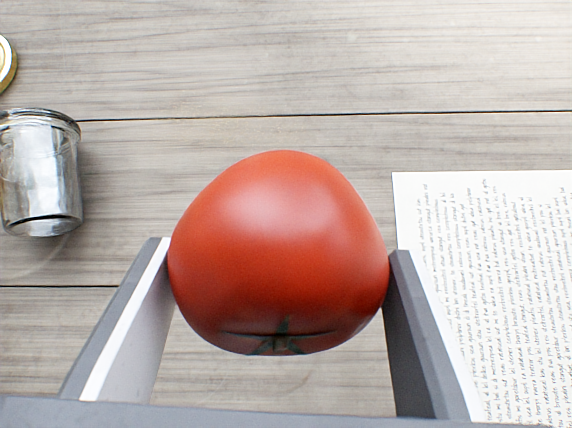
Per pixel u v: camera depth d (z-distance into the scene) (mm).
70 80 388
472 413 77
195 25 401
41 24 410
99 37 402
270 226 91
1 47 390
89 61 393
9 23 412
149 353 106
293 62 383
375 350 303
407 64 377
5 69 381
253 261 91
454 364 86
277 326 101
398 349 106
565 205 330
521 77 368
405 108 363
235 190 99
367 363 301
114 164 359
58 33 405
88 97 381
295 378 300
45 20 411
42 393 304
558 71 368
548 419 284
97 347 86
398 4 398
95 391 78
